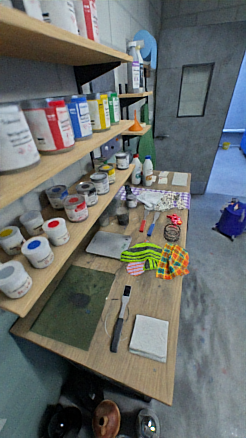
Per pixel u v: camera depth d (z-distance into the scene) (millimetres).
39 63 571
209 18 1797
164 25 1929
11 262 384
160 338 565
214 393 1066
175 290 703
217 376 1127
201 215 2502
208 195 2932
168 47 1848
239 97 4322
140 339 565
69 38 363
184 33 1769
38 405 882
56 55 488
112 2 929
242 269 1753
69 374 1168
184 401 1045
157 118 2293
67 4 398
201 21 1826
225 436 935
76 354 550
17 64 503
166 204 1181
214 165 3968
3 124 307
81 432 973
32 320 640
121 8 1033
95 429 891
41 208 683
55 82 648
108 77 990
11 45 360
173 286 718
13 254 486
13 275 356
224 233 2105
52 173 379
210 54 1846
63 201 562
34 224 523
